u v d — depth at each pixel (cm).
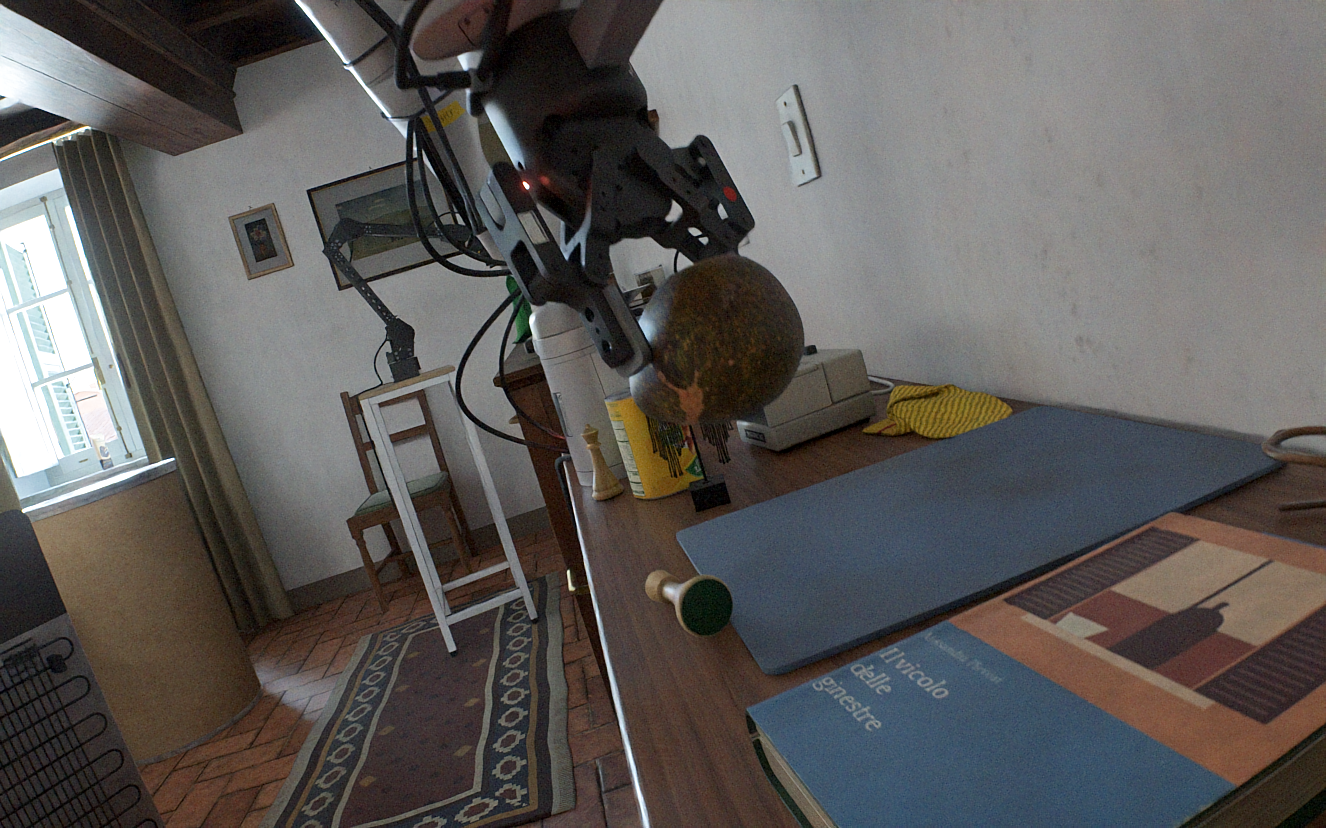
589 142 36.7
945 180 71.1
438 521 374.2
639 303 143.8
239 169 345.1
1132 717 21.9
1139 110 46.5
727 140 130.2
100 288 320.4
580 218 35.9
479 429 372.8
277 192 348.7
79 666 124.6
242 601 341.1
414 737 209.7
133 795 127.2
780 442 75.0
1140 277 51.1
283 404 358.3
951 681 26.9
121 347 325.0
